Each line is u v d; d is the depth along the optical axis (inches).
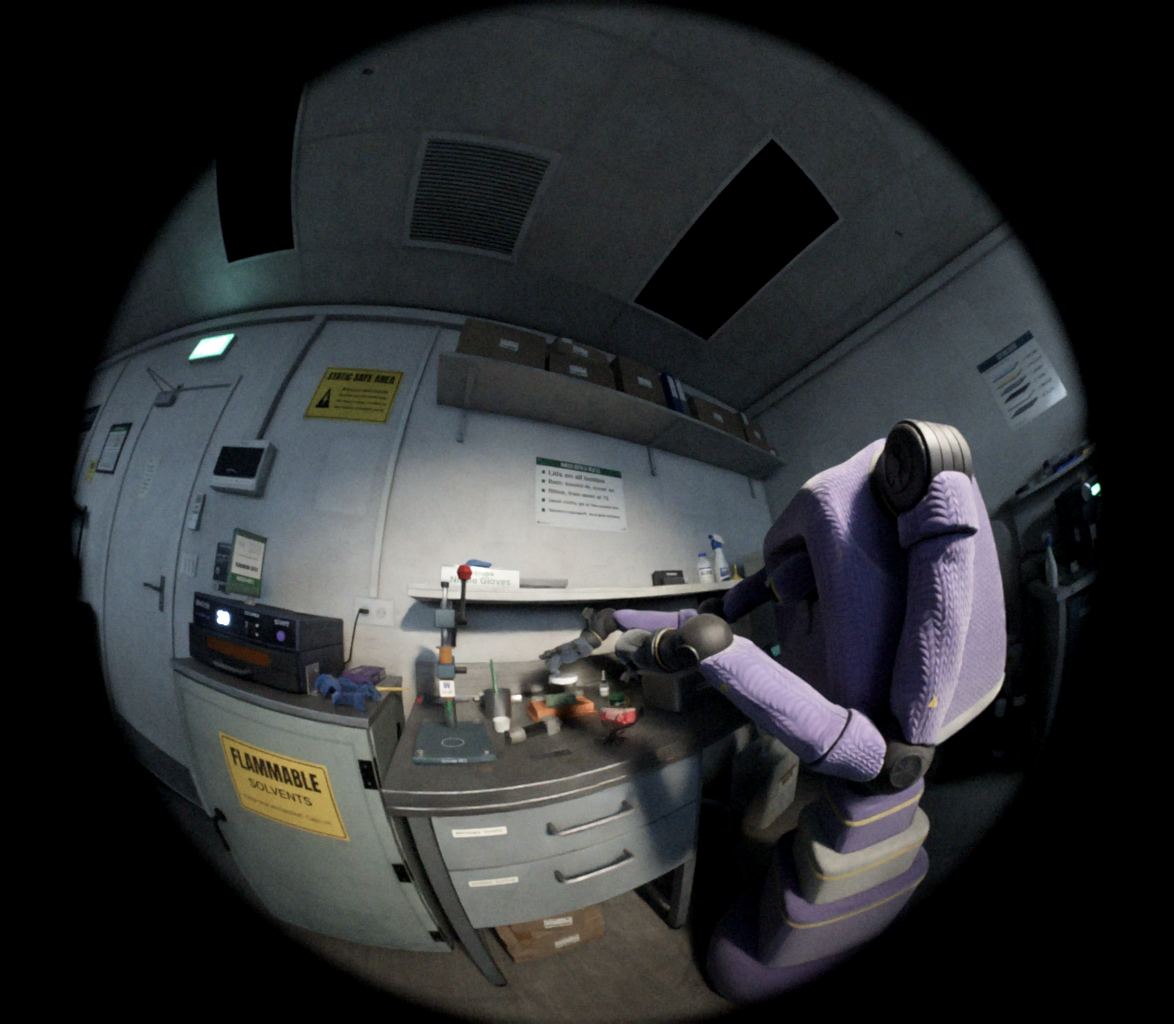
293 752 9.26
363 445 35.37
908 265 20.52
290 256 20.60
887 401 42.05
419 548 35.49
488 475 43.23
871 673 7.43
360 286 35.26
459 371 36.89
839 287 36.06
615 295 48.90
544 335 56.37
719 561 46.22
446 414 43.04
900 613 7.34
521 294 47.21
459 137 14.60
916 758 3.08
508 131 15.62
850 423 52.70
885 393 42.21
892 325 35.50
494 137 16.21
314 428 31.84
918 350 30.68
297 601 25.04
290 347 31.21
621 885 10.57
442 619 18.69
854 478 10.21
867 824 5.20
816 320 47.04
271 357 28.75
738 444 59.99
